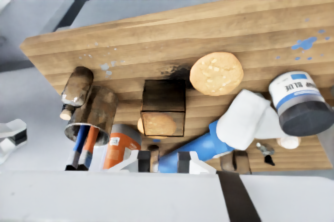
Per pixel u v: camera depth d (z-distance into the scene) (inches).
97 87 16.21
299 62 13.87
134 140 20.34
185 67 14.68
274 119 17.09
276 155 23.64
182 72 15.01
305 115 12.32
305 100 12.67
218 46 13.25
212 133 18.96
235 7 11.38
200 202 3.83
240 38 12.75
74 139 15.95
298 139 18.91
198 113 18.56
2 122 45.51
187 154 6.38
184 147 21.50
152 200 3.86
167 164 22.77
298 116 12.43
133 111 18.83
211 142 18.86
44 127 41.72
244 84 15.62
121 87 16.55
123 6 14.93
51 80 16.35
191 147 20.58
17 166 36.89
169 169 22.76
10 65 61.17
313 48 13.02
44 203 3.74
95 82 16.27
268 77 14.99
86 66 15.07
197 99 17.16
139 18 12.88
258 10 11.41
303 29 12.11
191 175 4.68
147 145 23.44
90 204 3.73
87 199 3.85
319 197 4.01
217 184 4.34
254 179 4.53
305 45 12.87
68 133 15.43
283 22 11.85
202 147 19.54
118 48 13.75
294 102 12.96
